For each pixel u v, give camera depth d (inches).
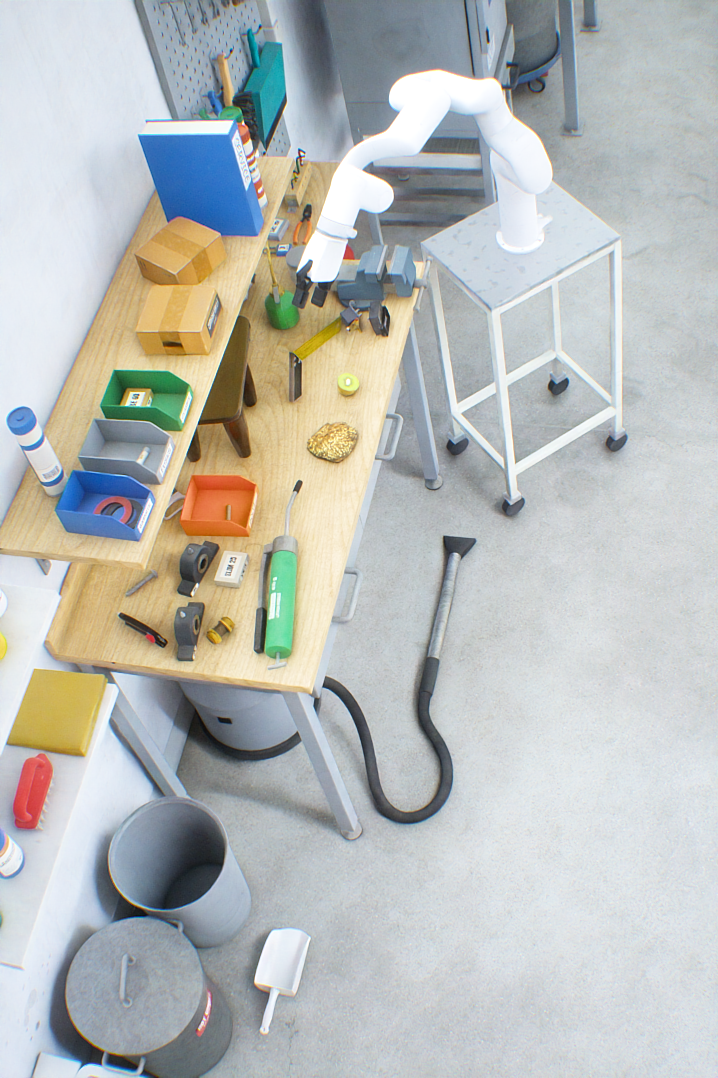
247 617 111.50
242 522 117.15
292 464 120.24
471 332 174.70
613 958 124.78
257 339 130.15
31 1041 114.13
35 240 102.93
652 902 127.35
